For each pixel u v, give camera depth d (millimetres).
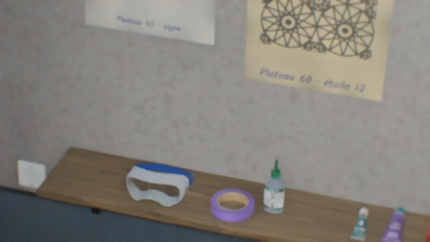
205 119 2797
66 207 3089
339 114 2671
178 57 2729
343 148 2716
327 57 2601
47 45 2831
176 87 2775
